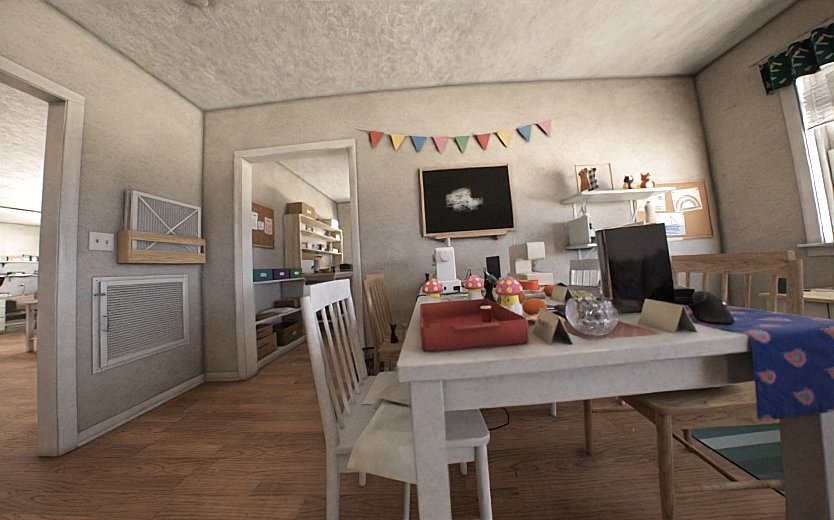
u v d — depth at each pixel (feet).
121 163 4.823
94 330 4.218
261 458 3.528
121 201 4.798
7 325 14.589
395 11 4.605
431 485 1.321
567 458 3.188
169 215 5.616
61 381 3.724
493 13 4.757
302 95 6.722
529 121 6.681
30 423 4.510
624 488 2.664
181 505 2.762
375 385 2.896
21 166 8.759
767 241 5.401
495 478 2.984
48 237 3.830
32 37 3.593
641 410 2.276
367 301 4.333
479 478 1.882
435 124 6.731
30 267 16.590
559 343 1.447
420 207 6.593
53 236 3.829
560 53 5.822
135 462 3.465
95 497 2.863
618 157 6.565
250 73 5.768
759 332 1.277
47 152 3.931
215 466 3.381
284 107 6.866
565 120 6.662
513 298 2.135
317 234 12.639
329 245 14.766
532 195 6.549
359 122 6.783
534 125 6.671
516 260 5.185
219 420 4.540
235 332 6.489
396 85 6.659
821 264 4.577
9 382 6.607
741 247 5.917
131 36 4.511
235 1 4.138
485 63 6.060
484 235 6.302
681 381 1.388
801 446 1.371
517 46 5.581
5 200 11.849
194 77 5.686
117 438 4.031
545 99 6.713
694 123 6.581
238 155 6.766
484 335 1.483
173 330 5.751
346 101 6.833
